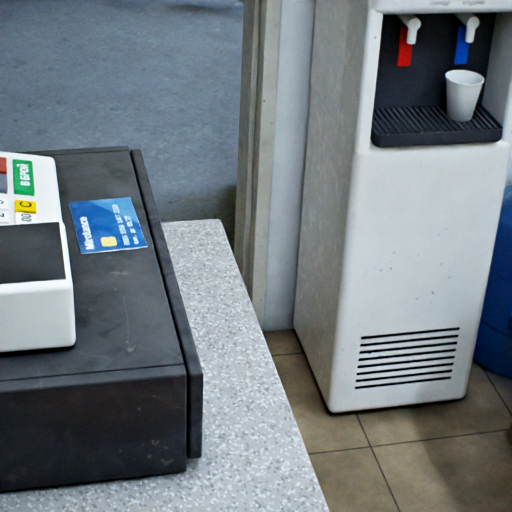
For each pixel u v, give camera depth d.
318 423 2.238
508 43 1.911
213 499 0.771
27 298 0.722
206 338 0.936
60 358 0.748
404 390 2.243
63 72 3.780
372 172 1.946
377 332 2.145
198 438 0.775
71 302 0.733
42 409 0.730
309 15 2.120
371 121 1.898
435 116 1.973
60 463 0.758
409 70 1.975
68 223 0.905
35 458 0.751
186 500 0.768
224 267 1.035
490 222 2.062
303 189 2.300
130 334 0.776
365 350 2.163
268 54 2.142
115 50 3.977
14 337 0.736
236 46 4.060
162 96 3.633
